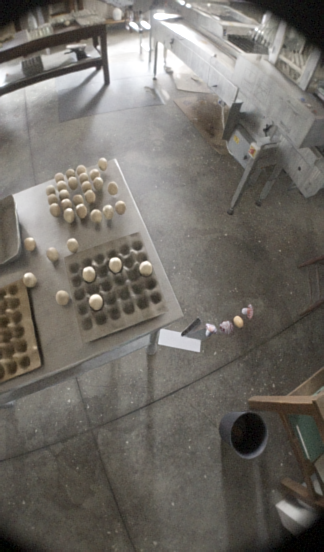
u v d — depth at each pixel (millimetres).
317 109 1026
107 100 2642
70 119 2479
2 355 663
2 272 793
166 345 1561
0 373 659
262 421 1163
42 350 698
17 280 757
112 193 891
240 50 1805
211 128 2466
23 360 674
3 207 889
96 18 2157
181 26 2158
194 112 2582
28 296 762
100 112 2531
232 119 1671
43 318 736
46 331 721
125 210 863
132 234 837
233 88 1642
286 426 1049
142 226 878
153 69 2784
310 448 934
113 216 892
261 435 1171
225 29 1827
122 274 776
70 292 772
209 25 1943
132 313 730
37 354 672
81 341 713
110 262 757
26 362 678
